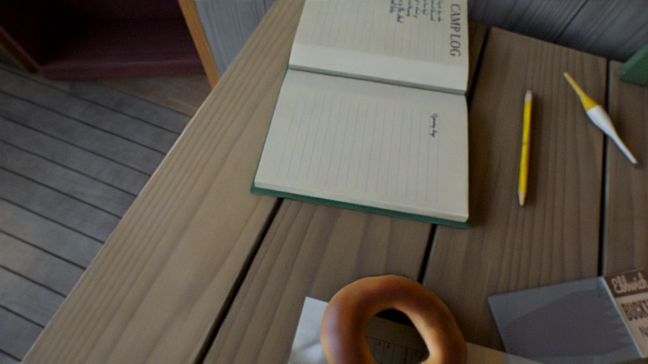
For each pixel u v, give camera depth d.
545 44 0.459
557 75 0.435
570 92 0.423
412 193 0.342
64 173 1.218
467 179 0.352
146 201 0.344
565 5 0.465
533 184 0.366
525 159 0.371
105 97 1.368
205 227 0.334
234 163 0.366
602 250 0.339
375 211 0.343
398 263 0.325
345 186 0.343
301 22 0.438
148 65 1.371
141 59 1.364
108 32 1.423
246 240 0.330
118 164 1.239
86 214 1.154
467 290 0.316
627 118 0.408
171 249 0.324
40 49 1.342
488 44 0.456
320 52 0.418
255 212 0.343
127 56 1.369
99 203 1.172
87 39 1.403
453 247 0.333
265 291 0.310
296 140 0.365
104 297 0.304
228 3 0.687
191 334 0.293
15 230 1.123
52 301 1.032
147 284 0.310
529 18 0.497
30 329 0.997
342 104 0.388
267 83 0.415
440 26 0.441
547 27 0.498
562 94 0.422
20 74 1.407
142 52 1.380
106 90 1.384
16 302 1.028
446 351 0.263
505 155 0.381
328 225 0.339
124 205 1.172
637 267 0.330
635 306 0.310
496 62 0.442
